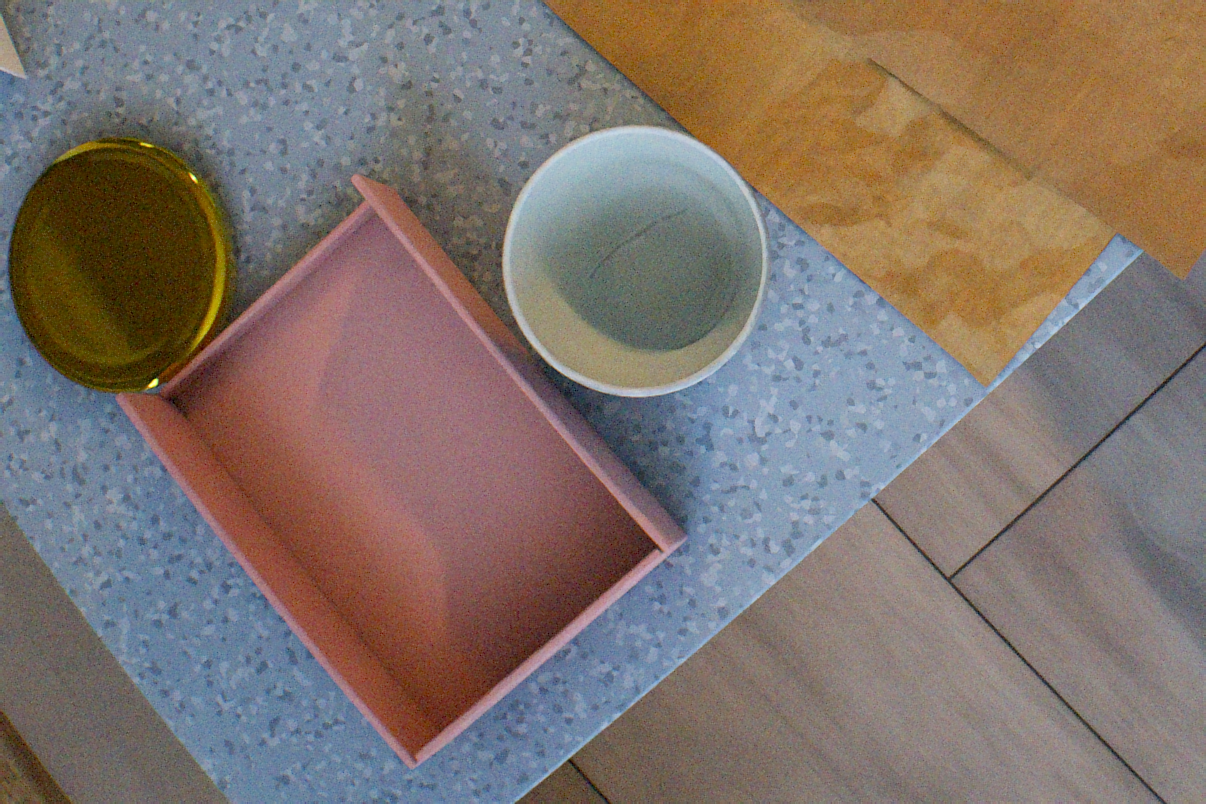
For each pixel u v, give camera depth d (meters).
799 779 1.199
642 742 1.203
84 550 0.518
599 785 1.195
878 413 0.534
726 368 0.536
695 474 0.529
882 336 0.539
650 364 0.495
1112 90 0.553
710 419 0.533
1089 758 1.205
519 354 0.515
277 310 0.533
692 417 0.533
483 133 0.551
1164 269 1.283
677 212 0.532
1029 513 1.244
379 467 0.523
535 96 0.553
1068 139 0.549
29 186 0.544
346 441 0.525
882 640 1.223
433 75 0.554
